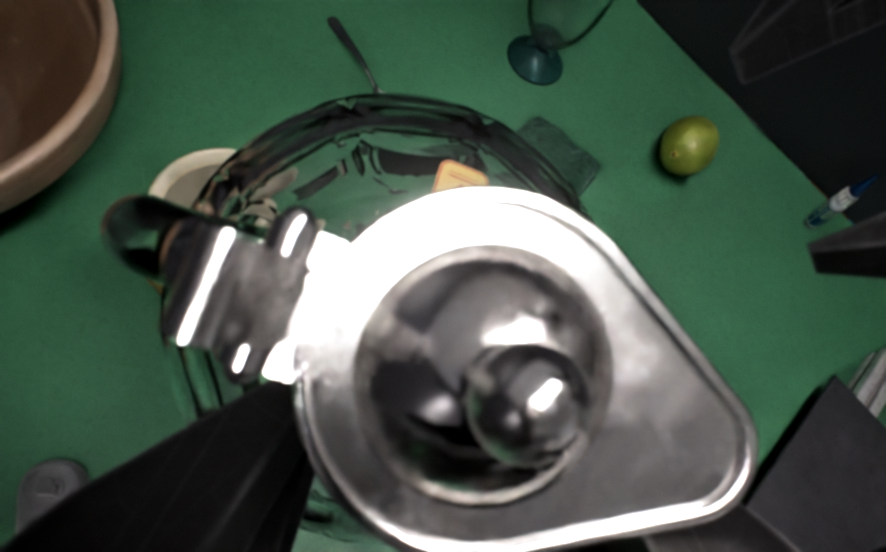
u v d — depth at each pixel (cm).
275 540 10.7
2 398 48.0
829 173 82.5
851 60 73.5
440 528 8.1
